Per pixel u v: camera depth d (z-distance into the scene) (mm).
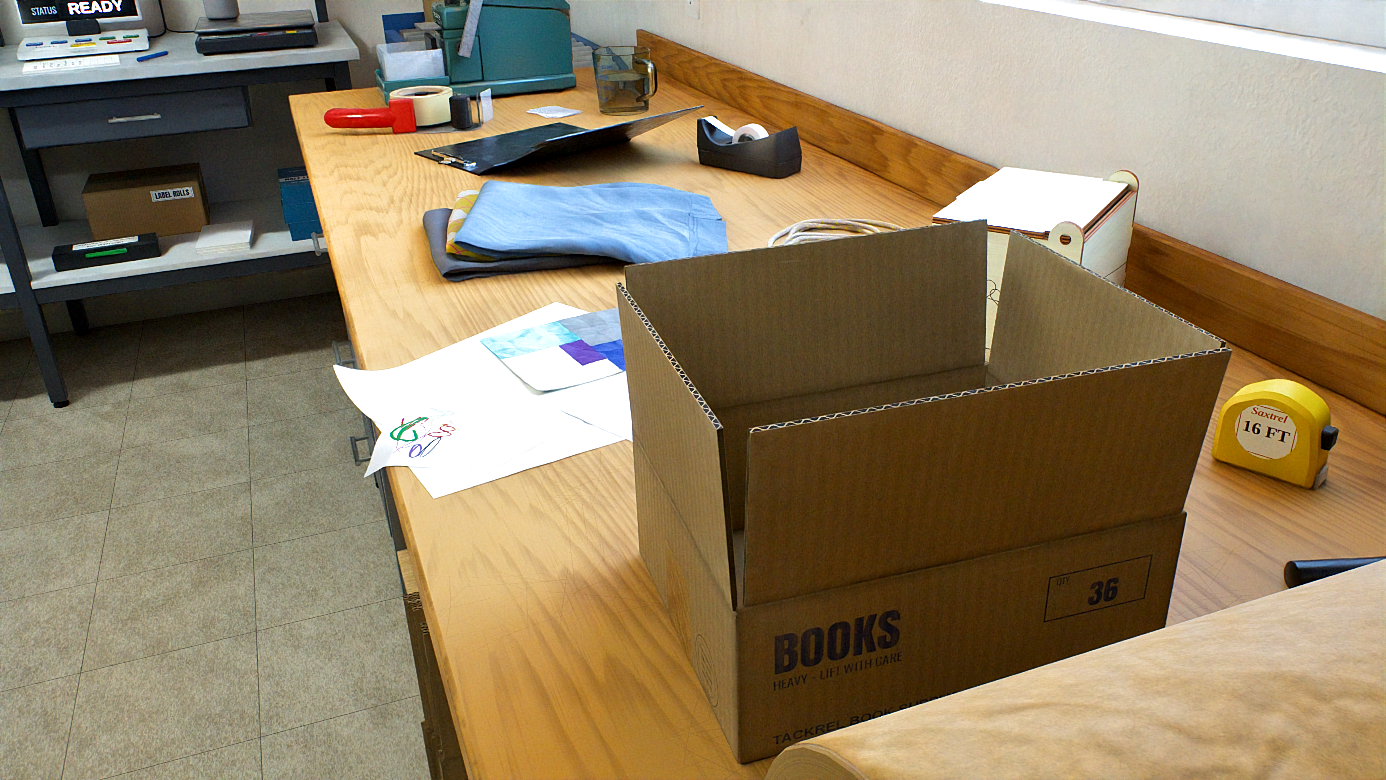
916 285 718
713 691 586
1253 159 983
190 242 3137
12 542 2418
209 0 3014
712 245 1276
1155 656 289
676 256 1228
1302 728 253
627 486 813
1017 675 303
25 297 2874
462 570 724
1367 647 278
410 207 1483
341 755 1812
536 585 706
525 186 1410
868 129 1552
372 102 2136
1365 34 958
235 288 3652
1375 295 895
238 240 3069
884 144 1518
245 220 3316
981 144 1361
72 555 2365
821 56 1709
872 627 548
